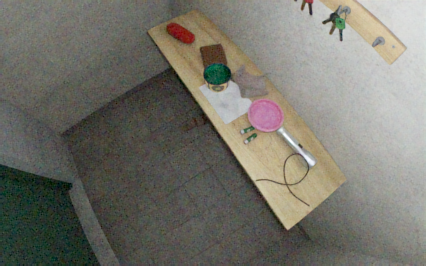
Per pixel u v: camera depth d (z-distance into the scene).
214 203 1.435
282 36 0.539
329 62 0.444
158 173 1.508
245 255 1.310
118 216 1.398
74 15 0.855
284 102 0.707
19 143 0.926
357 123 0.464
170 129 1.623
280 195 0.602
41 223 0.951
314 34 0.433
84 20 0.921
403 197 0.404
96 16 0.950
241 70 0.712
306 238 1.320
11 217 0.738
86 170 1.512
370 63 0.341
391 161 0.406
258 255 1.309
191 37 0.769
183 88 1.748
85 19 0.920
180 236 1.358
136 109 1.687
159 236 1.356
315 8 0.381
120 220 1.388
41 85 1.056
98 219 1.385
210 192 1.461
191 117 1.656
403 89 0.298
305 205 0.590
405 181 0.382
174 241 1.345
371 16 0.267
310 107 0.614
